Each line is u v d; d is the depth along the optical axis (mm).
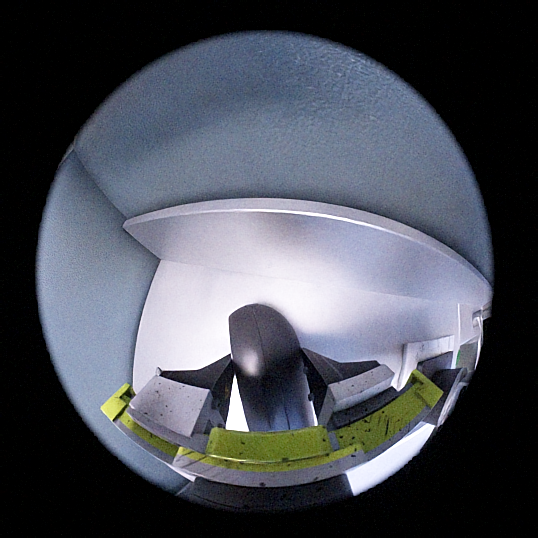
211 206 105
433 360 73
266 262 164
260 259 160
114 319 150
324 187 84
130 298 193
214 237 138
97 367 81
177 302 211
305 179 83
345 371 57
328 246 110
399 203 66
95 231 102
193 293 212
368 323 153
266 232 114
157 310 211
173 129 52
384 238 79
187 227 129
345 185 76
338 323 162
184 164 82
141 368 166
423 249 66
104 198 102
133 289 200
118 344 150
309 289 187
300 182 86
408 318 137
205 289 212
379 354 131
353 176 68
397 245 79
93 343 90
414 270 93
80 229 69
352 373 54
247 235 124
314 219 89
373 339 142
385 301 158
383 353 130
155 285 234
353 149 52
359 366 57
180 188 106
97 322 110
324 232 97
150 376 160
